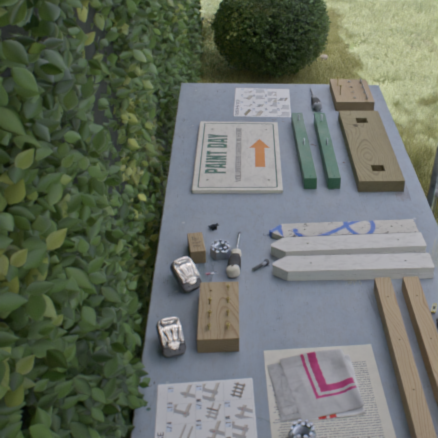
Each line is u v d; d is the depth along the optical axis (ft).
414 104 15.518
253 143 8.379
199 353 5.557
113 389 3.949
